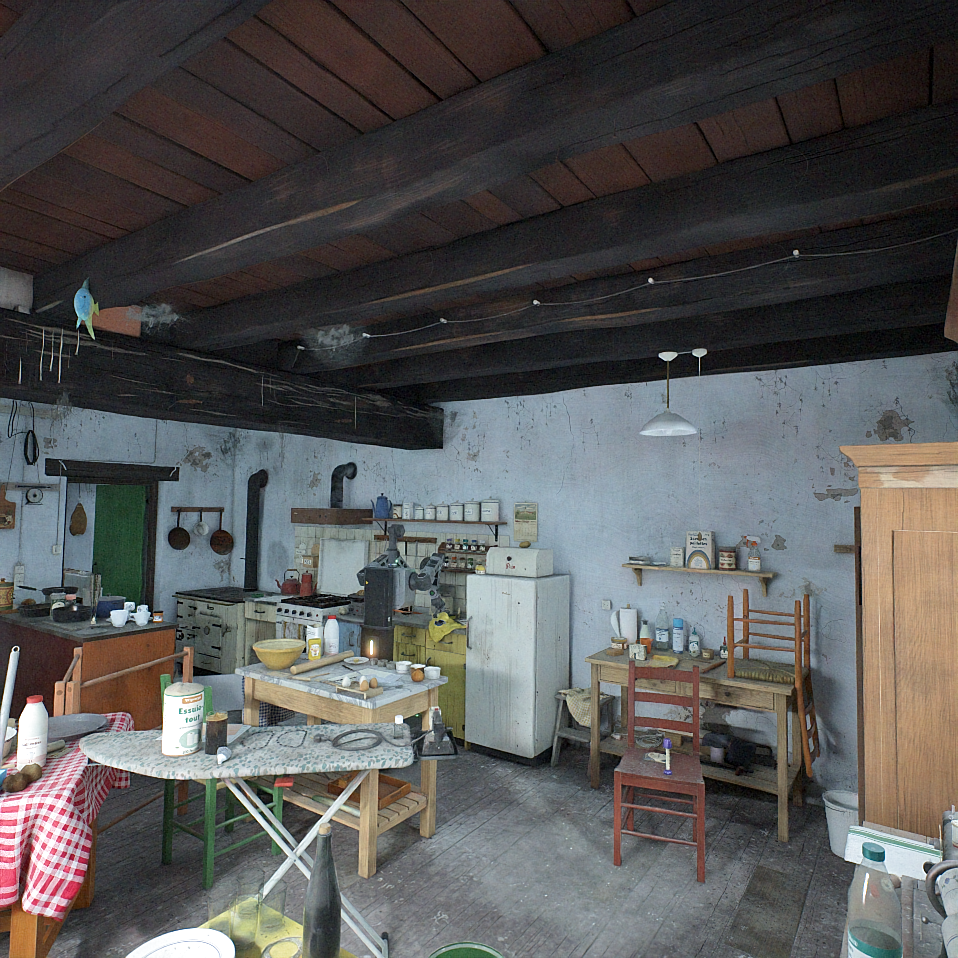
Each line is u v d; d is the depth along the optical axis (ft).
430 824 11.023
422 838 10.996
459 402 17.832
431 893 9.431
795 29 3.885
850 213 6.094
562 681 14.973
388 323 12.006
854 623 12.257
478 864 10.212
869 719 6.931
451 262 8.302
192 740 7.302
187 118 5.781
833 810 10.645
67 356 10.096
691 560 13.655
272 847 10.385
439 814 11.841
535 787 13.056
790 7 3.911
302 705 10.850
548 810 12.073
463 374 13.979
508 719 14.110
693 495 14.096
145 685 14.128
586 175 6.662
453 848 10.676
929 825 6.581
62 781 7.232
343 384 15.264
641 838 11.103
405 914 8.937
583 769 14.001
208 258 7.443
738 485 13.575
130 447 20.367
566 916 8.940
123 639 13.753
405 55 4.947
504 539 16.751
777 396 13.238
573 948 8.291
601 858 10.450
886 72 5.024
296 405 13.837
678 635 13.686
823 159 5.849
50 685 13.812
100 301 9.135
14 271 9.679
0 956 7.984
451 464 17.887
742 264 8.431
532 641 13.886
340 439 16.140
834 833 10.664
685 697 11.258
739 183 6.269
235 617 19.669
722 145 6.077
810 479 12.806
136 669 10.579
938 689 6.598
